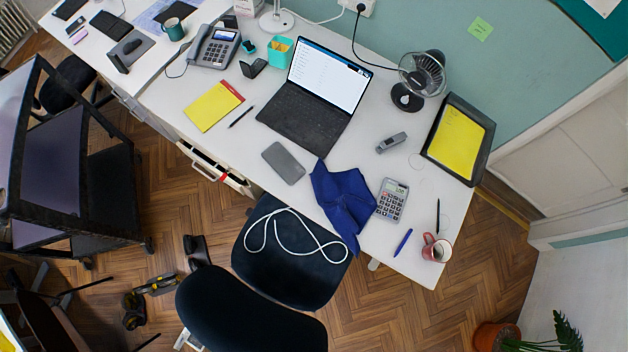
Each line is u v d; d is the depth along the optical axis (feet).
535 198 4.950
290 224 3.557
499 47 2.580
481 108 3.541
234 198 5.189
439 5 2.617
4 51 5.216
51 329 2.044
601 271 3.306
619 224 2.970
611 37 1.424
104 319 4.005
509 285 5.137
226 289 2.268
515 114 3.201
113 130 4.007
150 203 4.942
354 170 2.999
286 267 3.372
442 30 2.891
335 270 3.421
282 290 3.269
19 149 1.694
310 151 3.037
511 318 4.873
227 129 3.062
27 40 6.108
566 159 3.605
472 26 2.574
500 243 5.454
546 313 4.181
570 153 3.451
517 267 5.299
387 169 3.109
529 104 2.909
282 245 3.458
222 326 1.735
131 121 5.470
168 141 5.415
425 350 4.550
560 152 3.603
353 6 3.181
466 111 3.481
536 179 4.509
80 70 4.020
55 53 5.964
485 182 5.676
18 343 1.724
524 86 2.759
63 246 4.317
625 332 2.067
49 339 1.858
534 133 3.156
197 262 4.466
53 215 2.091
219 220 5.017
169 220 4.888
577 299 3.567
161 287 4.001
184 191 5.114
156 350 4.003
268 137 3.081
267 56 3.475
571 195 4.094
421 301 4.890
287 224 3.552
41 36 6.200
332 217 2.795
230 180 3.803
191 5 3.728
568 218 4.430
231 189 5.241
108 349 3.797
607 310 2.703
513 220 5.684
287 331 2.095
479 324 4.740
